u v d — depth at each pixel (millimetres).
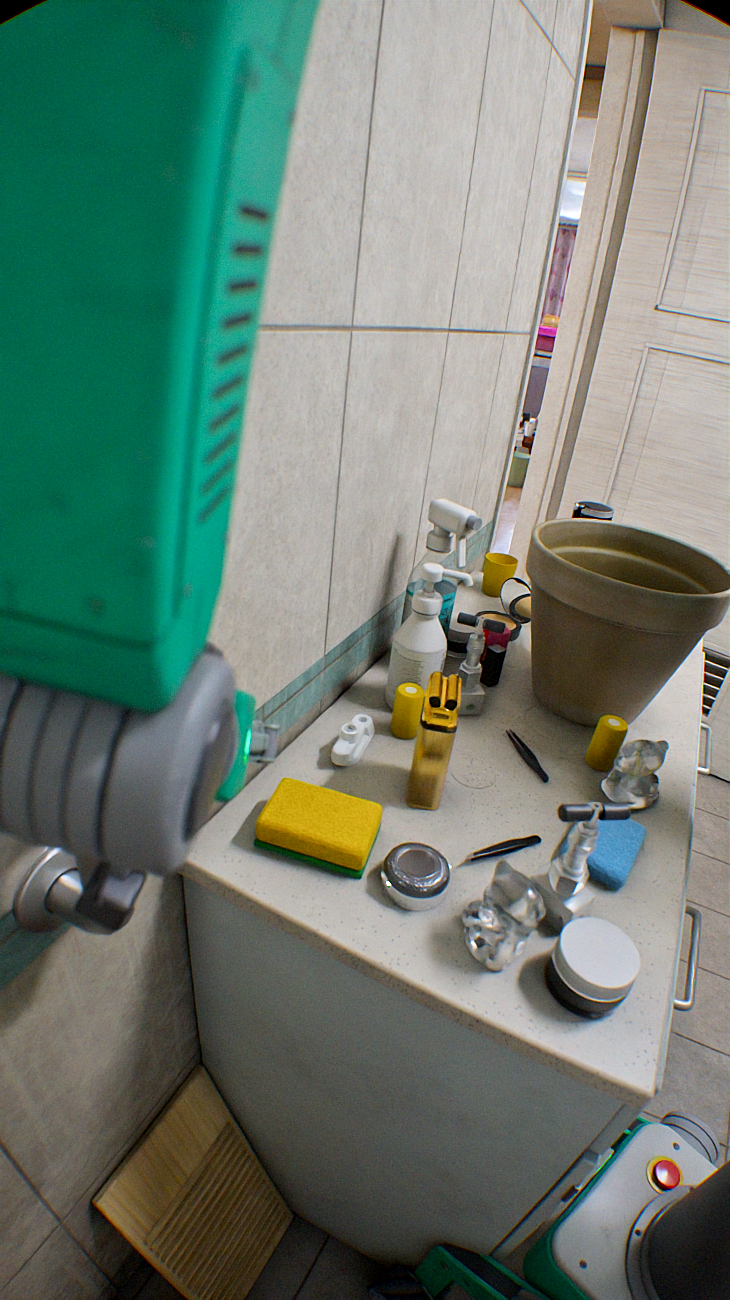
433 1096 558
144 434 112
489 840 615
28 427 113
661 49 1315
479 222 721
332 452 593
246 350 143
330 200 459
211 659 195
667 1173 664
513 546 2143
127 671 147
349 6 387
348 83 423
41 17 75
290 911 522
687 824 661
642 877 592
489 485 1141
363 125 459
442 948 507
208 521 152
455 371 809
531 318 1045
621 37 1369
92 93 82
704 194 1426
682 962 1394
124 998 567
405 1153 639
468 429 932
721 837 1765
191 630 168
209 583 175
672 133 1403
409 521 835
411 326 654
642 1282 560
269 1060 682
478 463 1034
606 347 1718
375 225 526
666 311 1593
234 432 154
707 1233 492
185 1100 739
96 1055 552
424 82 510
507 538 3844
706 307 1534
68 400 109
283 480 534
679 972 1370
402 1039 537
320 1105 677
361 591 765
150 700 162
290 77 114
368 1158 687
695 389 1628
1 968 406
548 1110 488
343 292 519
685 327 1582
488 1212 621
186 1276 709
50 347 104
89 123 85
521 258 900
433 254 643
